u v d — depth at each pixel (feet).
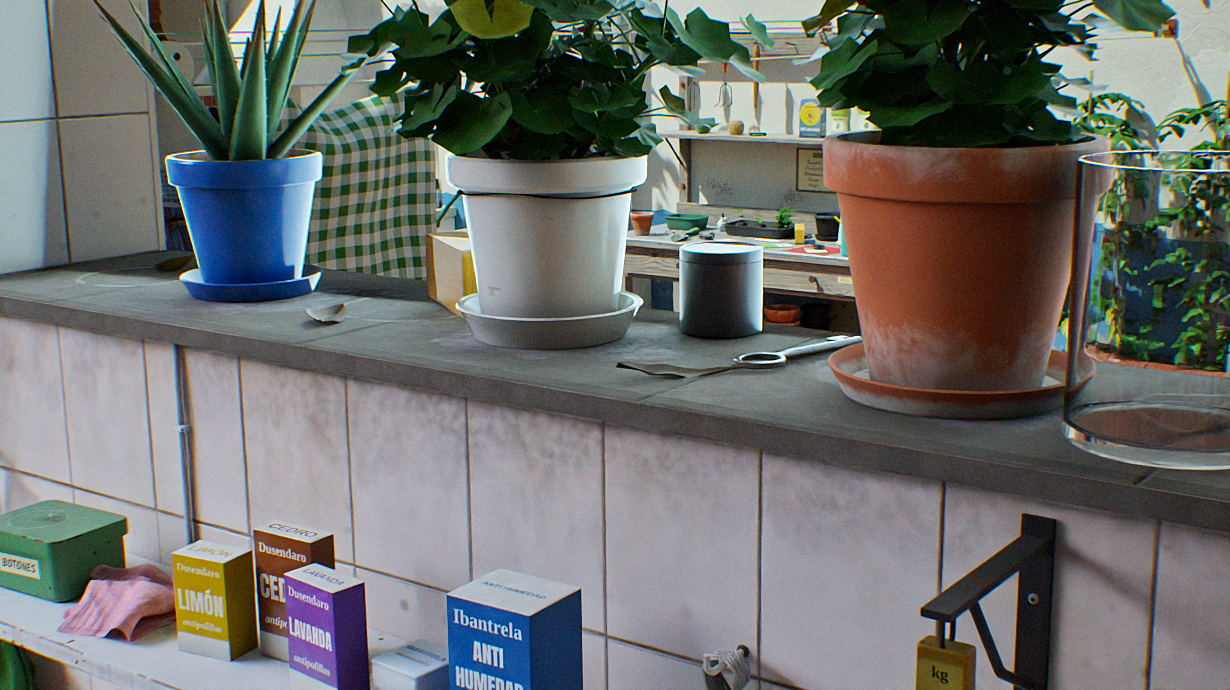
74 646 4.789
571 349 4.661
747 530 3.974
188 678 4.547
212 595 4.634
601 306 4.703
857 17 4.090
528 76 4.422
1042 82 3.581
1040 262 3.741
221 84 5.349
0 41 5.986
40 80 6.146
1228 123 18.117
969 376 3.825
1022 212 3.662
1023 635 3.548
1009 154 3.582
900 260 3.777
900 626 3.754
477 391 4.366
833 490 3.796
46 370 5.739
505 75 4.323
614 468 4.198
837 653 3.878
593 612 4.342
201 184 5.344
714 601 4.079
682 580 4.130
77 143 6.318
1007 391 3.741
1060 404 3.873
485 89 4.603
